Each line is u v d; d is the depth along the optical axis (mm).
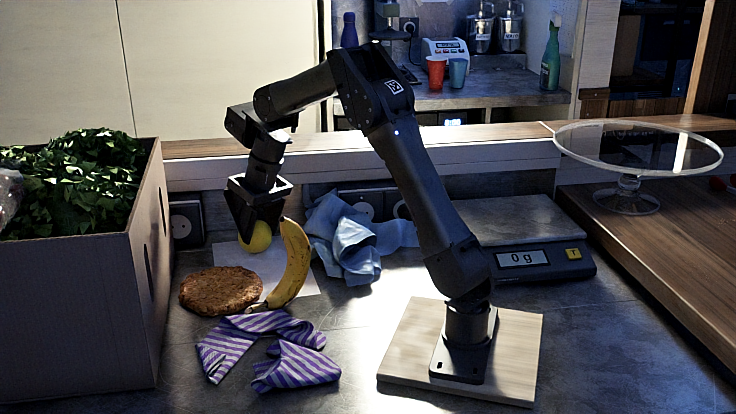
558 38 2411
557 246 1170
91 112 2110
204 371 913
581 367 931
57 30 1995
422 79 2537
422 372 903
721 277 1060
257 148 1146
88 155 1039
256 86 2162
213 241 1294
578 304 1081
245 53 2114
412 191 913
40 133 2111
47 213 931
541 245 1169
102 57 2048
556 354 959
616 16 2263
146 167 1001
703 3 4574
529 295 1108
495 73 2629
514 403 856
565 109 2405
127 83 2092
